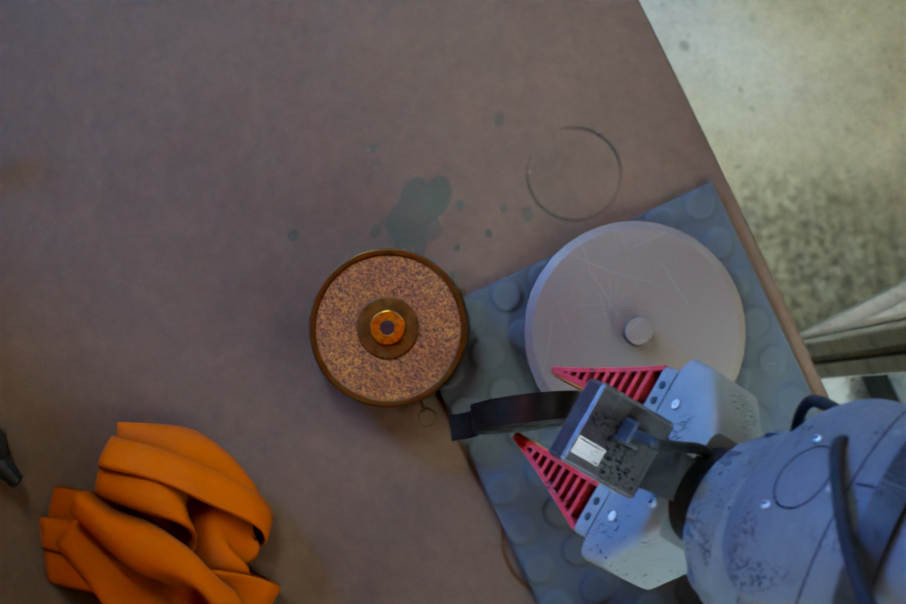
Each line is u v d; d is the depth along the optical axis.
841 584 0.536
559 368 0.907
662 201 1.001
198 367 0.994
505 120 1.004
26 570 0.986
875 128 1.852
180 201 1.000
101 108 1.004
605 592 0.981
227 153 1.002
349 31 1.007
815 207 1.846
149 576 0.935
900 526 0.530
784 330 0.996
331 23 1.007
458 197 1.001
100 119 1.004
